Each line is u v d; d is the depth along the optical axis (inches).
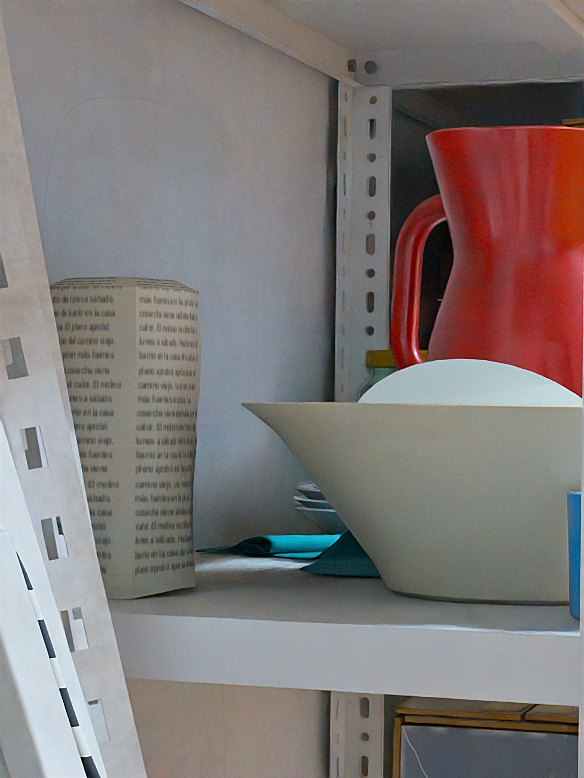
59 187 49.17
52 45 48.75
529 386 39.67
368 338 68.32
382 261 68.19
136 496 42.03
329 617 38.56
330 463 41.87
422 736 40.44
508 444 39.13
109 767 33.55
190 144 56.81
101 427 41.88
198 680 38.38
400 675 37.00
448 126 79.75
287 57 64.15
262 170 62.15
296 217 65.06
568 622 38.20
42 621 28.15
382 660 37.12
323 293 67.61
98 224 51.24
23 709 22.35
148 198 54.13
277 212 63.42
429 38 65.97
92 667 33.75
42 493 33.98
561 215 43.55
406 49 67.95
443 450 39.61
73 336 42.12
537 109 80.84
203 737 58.06
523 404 38.23
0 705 22.40
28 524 29.47
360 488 41.62
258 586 45.31
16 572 23.24
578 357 43.17
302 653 37.66
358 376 68.42
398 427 39.60
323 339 67.65
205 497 58.06
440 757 40.30
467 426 38.95
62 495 34.09
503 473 39.58
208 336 58.17
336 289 67.35
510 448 39.19
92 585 33.99
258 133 61.80
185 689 56.79
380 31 64.88
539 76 65.92
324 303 67.71
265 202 62.41
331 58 66.36
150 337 42.01
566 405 38.19
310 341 66.43
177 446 42.58
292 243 64.73
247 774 61.37
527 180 43.33
